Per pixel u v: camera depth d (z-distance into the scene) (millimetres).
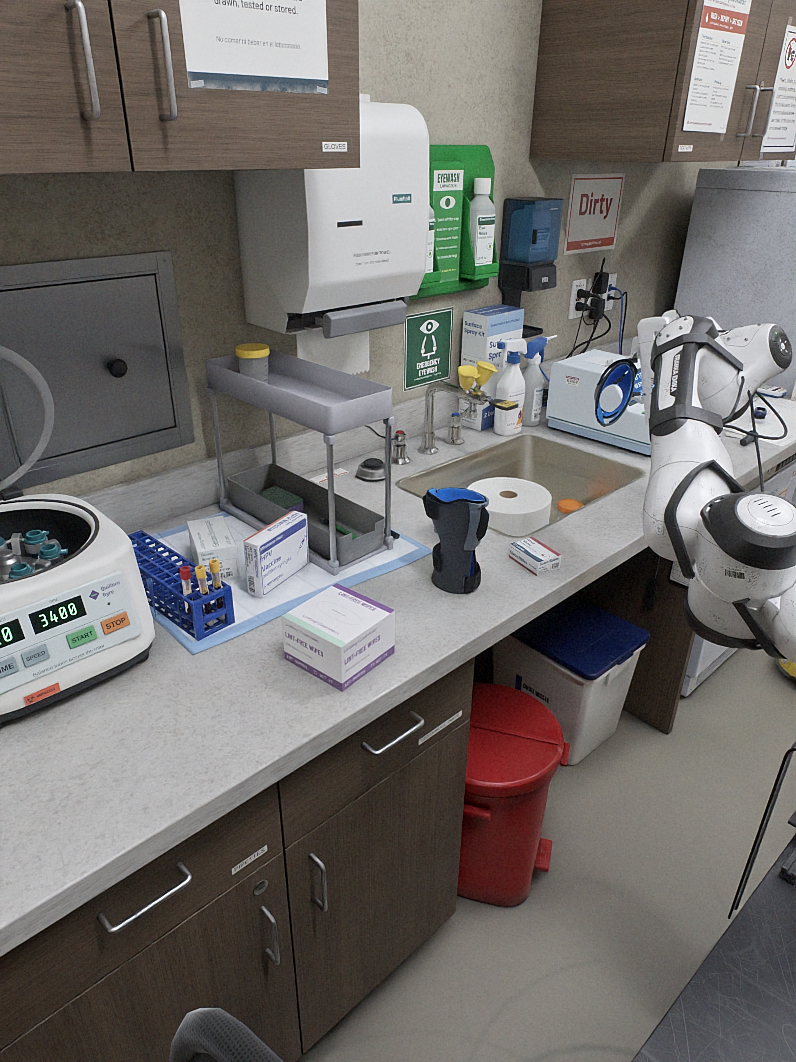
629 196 2295
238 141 956
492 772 1533
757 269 2325
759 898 920
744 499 851
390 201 1370
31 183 1162
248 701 1036
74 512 1169
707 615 913
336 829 1146
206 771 921
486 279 1933
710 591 888
